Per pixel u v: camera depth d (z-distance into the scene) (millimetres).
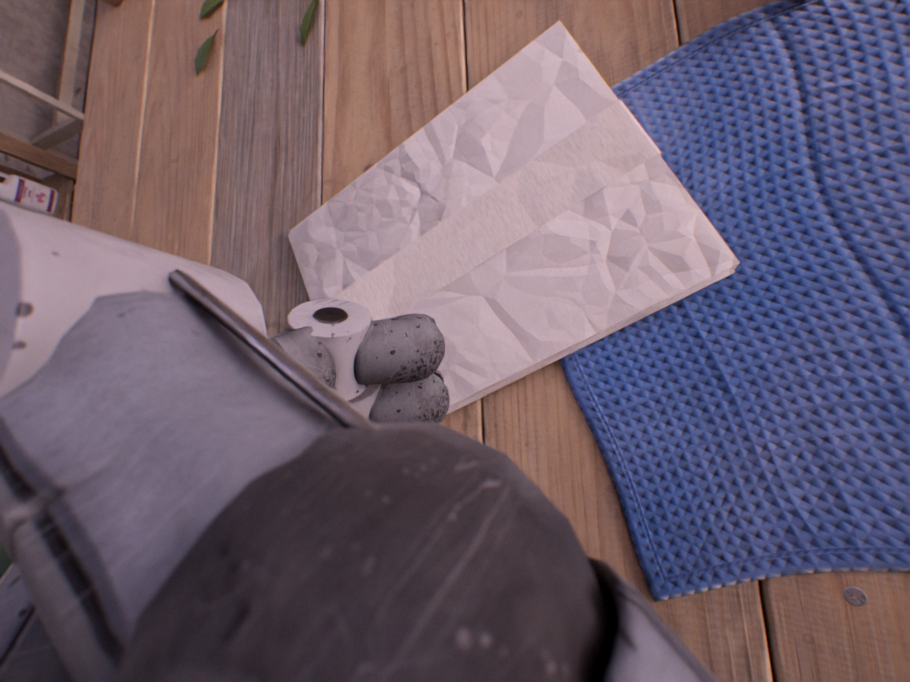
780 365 193
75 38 2215
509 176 249
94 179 491
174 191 419
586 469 222
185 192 411
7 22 2175
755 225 204
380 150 313
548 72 248
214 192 393
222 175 390
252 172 372
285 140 360
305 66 362
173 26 464
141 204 441
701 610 193
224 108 403
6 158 2119
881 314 180
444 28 304
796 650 178
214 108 410
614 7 252
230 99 401
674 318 214
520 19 278
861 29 198
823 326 188
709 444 200
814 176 197
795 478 185
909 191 182
